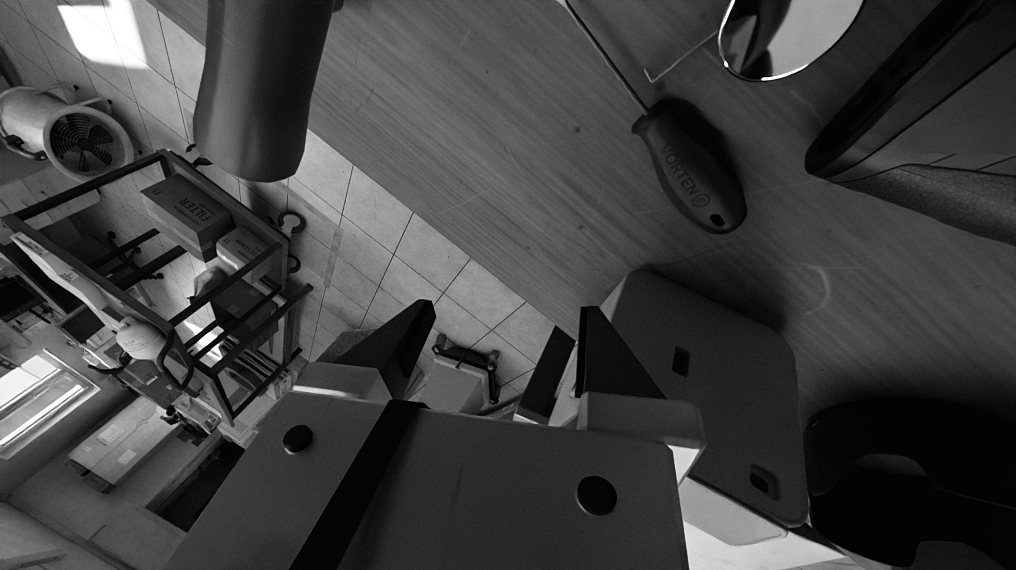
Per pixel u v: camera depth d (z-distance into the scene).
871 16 0.134
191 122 1.720
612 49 0.173
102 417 6.106
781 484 0.171
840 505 0.264
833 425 0.241
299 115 0.143
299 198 1.748
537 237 0.266
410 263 1.708
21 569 3.947
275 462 0.075
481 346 1.917
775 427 0.189
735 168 0.184
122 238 3.350
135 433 5.935
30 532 4.867
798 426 0.192
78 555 5.102
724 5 0.148
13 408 4.512
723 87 0.165
